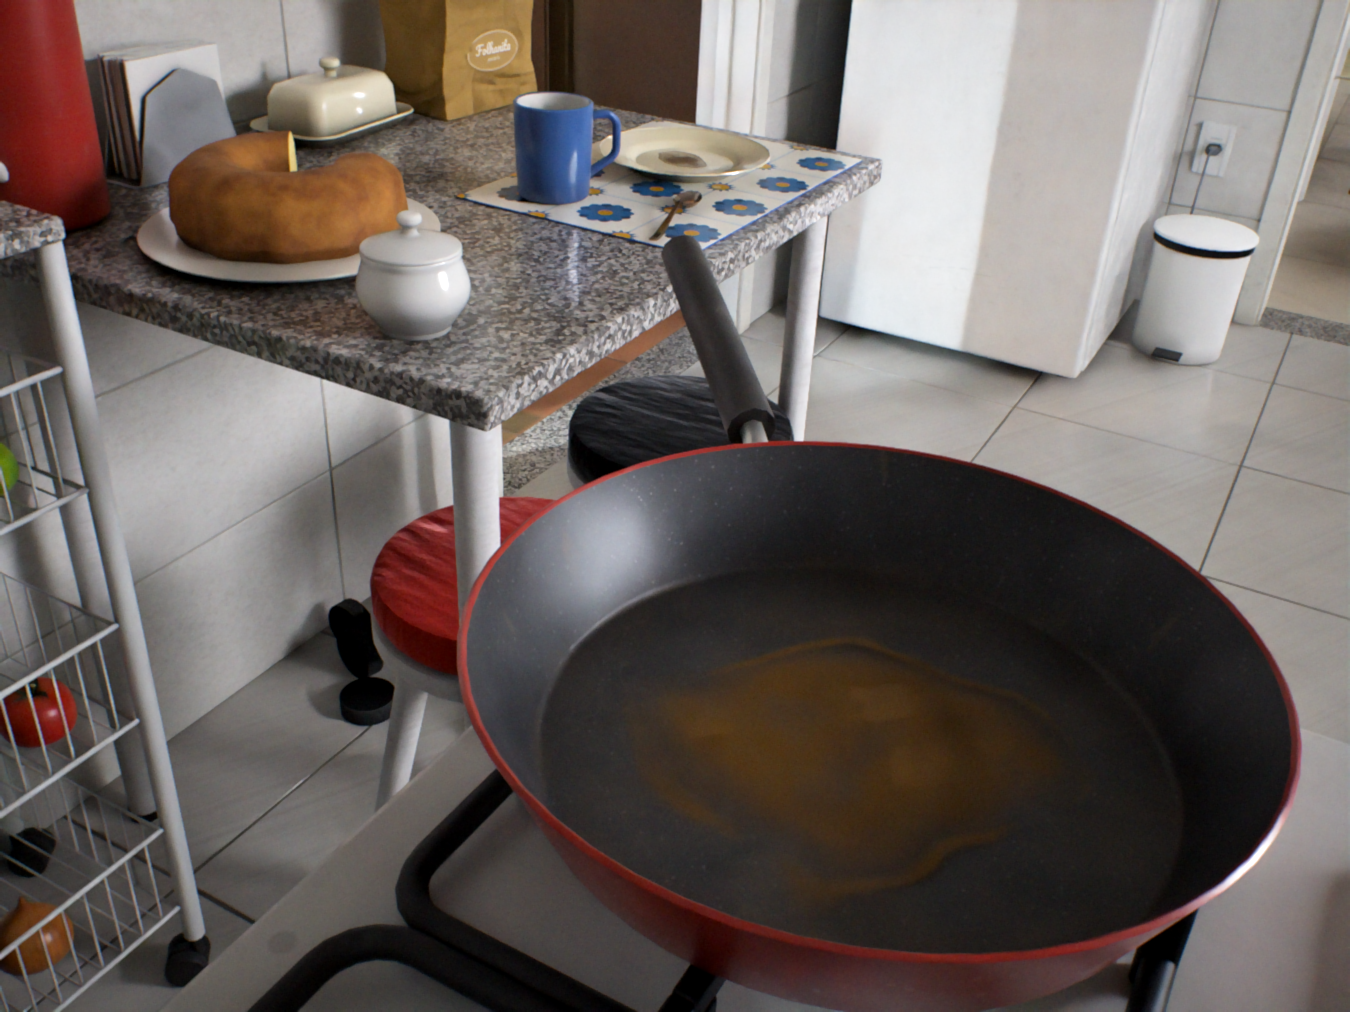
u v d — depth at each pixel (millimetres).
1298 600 2121
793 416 1648
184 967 1361
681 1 3650
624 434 1526
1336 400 2803
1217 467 2510
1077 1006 377
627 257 1194
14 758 1152
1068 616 452
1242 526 2319
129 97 1266
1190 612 414
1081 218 2577
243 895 1491
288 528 1794
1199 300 2843
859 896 348
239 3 1462
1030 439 2576
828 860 359
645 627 448
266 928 387
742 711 411
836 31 2967
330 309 1057
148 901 1477
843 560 486
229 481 1666
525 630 412
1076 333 2684
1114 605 439
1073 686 431
